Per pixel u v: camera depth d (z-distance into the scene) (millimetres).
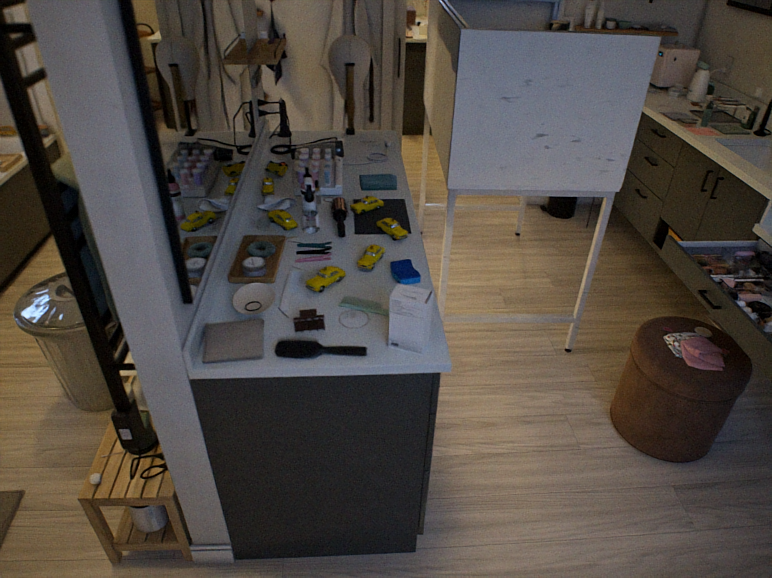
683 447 2101
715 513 1987
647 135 3127
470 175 2173
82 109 971
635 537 1908
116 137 1004
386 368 1369
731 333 1861
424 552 1856
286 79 3497
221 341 1393
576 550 1868
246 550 1790
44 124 3550
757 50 2959
